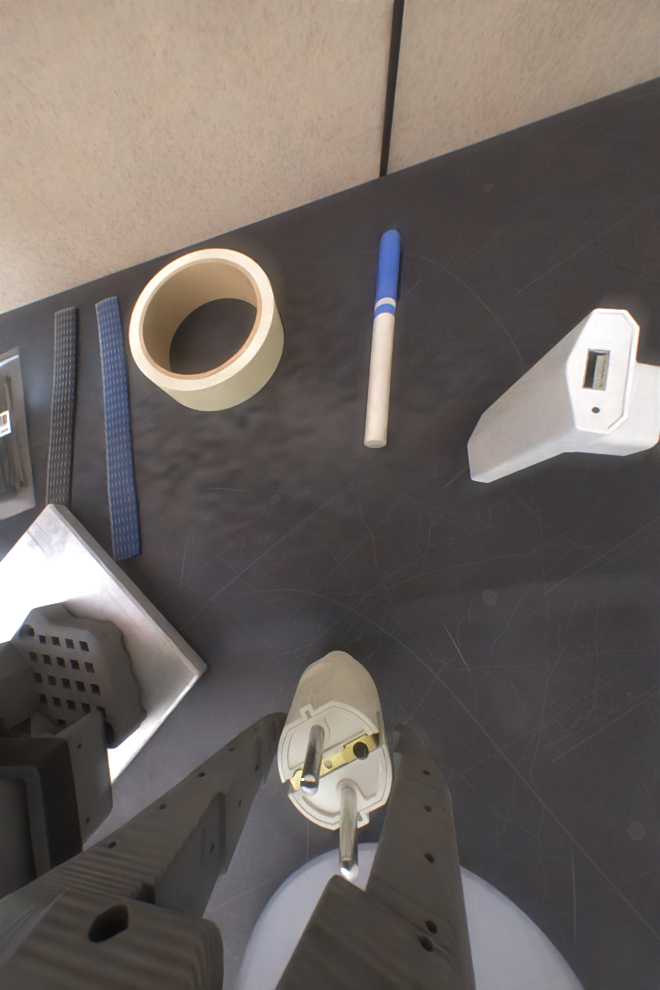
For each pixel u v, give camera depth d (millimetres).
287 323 172
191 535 162
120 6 143
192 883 50
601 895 109
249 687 144
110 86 166
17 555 166
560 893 112
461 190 164
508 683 125
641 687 116
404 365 155
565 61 187
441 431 146
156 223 235
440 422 147
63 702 130
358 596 141
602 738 116
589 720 118
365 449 152
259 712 141
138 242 246
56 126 177
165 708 137
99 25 147
